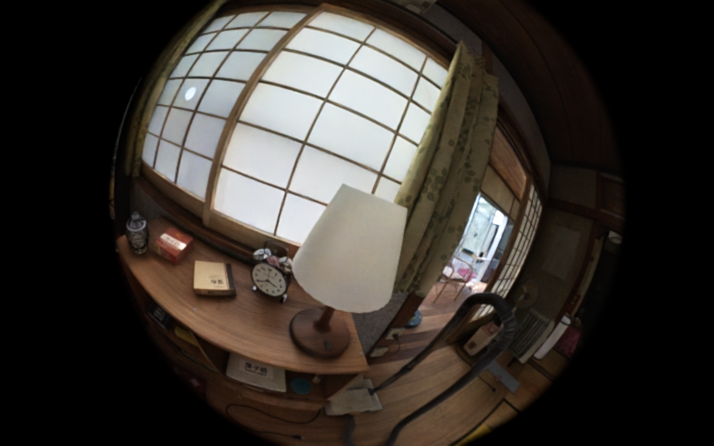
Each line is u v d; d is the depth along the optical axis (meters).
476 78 0.380
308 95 0.378
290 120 0.386
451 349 0.906
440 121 0.378
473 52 0.483
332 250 0.183
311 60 0.353
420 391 0.470
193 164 0.322
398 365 0.710
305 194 0.441
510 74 0.603
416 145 0.498
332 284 0.172
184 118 0.256
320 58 0.350
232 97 0.326
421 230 0.400
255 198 0.398
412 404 0.362
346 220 0.190
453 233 0.450
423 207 0.391
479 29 0.413
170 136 0.239
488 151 0.425
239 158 0.360
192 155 0.313
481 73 0.365
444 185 0.433
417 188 0.407
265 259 0.298
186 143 0.289
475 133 0.404
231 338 0.140
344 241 0.183
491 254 3.069
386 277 0.197
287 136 0.381
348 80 0.404
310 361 0.186
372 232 0.186
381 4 0.294
